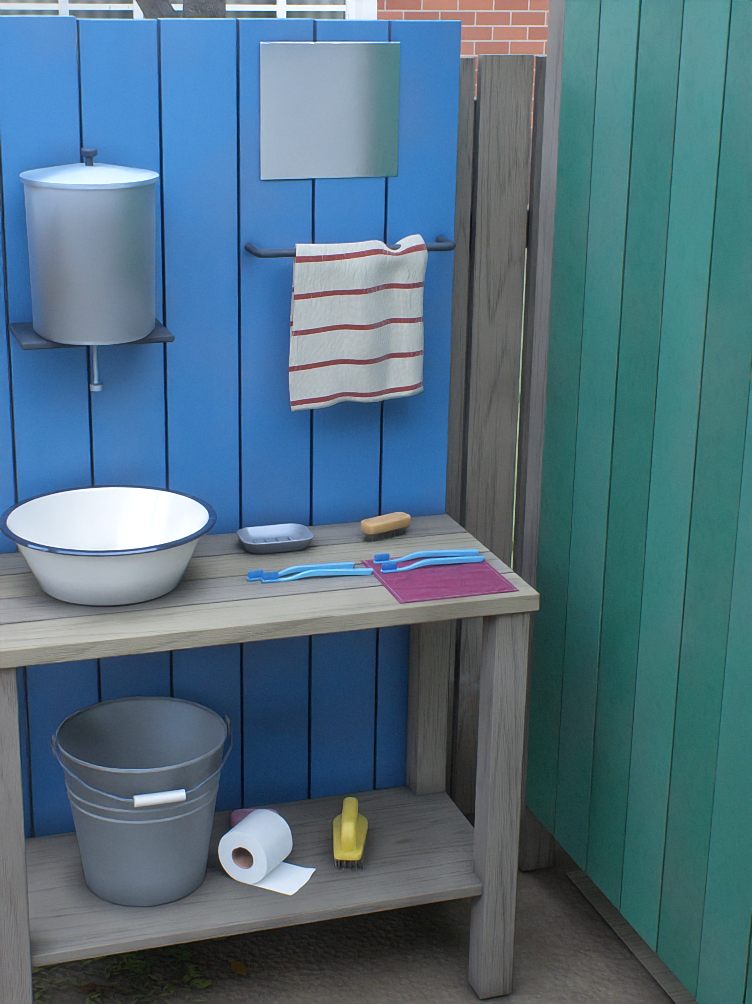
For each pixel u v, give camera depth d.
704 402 2.576
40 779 3.075
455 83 2.930
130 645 2.592
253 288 2.928
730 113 2.438
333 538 3.025
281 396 3.003
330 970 3.097
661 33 2.608
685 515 2.660
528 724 3.330
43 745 3.057
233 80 2.812
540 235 3.089
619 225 2.788
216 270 2.898
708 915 2.693
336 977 3.076
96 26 2.719
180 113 2.801
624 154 2.751
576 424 3.009
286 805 3.205
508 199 3.171
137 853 2.814
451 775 3.532
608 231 2.827
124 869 2.830
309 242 2.935
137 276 2.661
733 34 2.413
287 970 3.095
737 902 2.602
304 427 3.034
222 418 2.980
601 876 3.067
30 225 2.645
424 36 2.889
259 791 3.224
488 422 3.295
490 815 2.901
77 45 2.735
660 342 2.691
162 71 2.772
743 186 2.421
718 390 2.534
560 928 3.242
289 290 2.949
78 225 2.597
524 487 3.362
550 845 3.428
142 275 2.671
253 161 2.863
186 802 2.805
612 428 2.876
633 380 2.790
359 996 3.023
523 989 3.051
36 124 2.734
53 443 2.898
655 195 2.668
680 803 2.756
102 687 3.061
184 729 2.999
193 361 2.933
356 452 3.077
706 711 2.649
